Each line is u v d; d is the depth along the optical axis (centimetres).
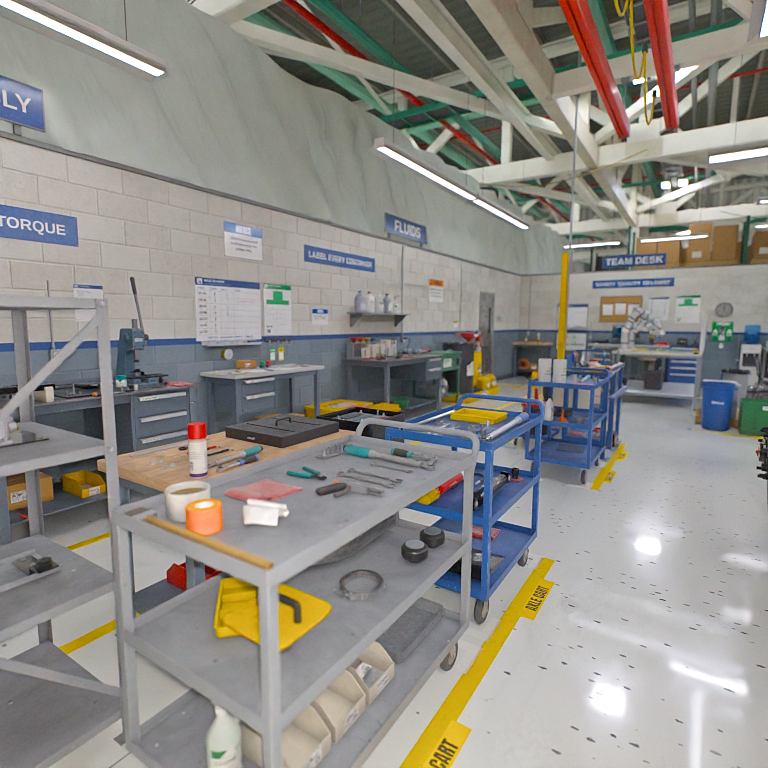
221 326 478.4
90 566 162.1
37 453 137.7
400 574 167.7
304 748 136.9
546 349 1235.4
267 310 527.7
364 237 670.2
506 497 242.4
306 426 246.4
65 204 356.6
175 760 133.3
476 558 247.0
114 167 384.0
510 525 285.1
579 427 406.6
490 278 1076.0
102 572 158.2
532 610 233.7
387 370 607.6
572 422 427.5
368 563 175.2
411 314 793.5
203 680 113.6
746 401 634.1
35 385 130.3
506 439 219.4
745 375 804.6
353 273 654.8
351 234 645.3
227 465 191.2
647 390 841.6
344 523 128.8
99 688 150.8
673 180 1277.3
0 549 173.7
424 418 265.4
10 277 331.7
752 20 461.4
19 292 336.3
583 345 1183.5
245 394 451.3
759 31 484.9
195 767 131.3
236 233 487.5
